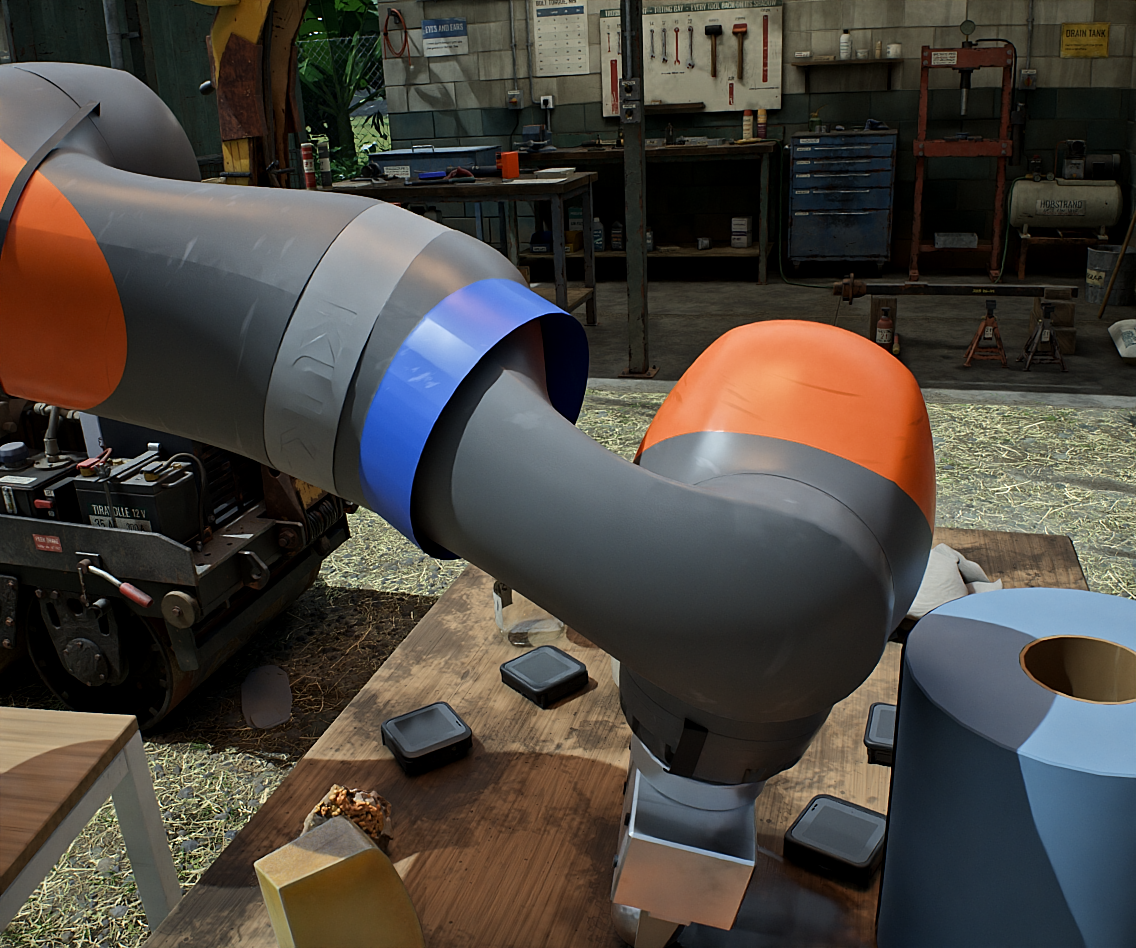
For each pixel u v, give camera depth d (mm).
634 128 4458
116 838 1931
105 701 2343
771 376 411
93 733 930
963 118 6694
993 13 6414
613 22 7109
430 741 740
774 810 676
